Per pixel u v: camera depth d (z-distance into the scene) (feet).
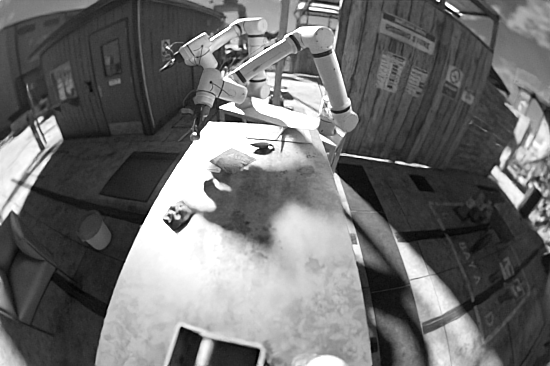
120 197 5.581
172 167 7.163
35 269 1.543
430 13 3.813
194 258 1.758
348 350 1.151
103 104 7.545
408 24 4.437
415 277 4.253
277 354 1.137
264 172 2.927
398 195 7.037
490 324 2.227
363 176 7.778
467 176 9.260
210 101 2.669
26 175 5.155
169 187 2.489
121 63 6.215
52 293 2.154
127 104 7.793
